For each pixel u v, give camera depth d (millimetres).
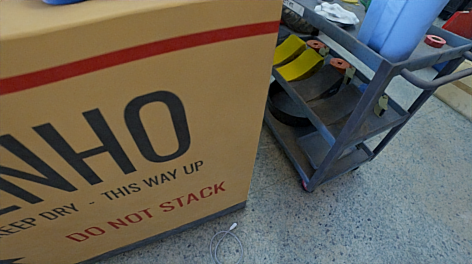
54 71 270
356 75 1099
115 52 292
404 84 1877
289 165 1278
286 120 1257
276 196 1148
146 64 329
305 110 894
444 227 1022
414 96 1764
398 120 843
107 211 585
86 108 334
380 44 539
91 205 531
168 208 731
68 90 299
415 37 498
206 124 494
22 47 233
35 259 620
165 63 343
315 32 1312
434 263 912
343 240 989
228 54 381
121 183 517
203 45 348
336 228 1030
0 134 296
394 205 1105
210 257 936
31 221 474
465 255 937
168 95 392
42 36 235
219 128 524
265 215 1078
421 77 1978
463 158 1326
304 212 1089
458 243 972
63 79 283
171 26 301
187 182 650
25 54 239
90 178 456
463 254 940
